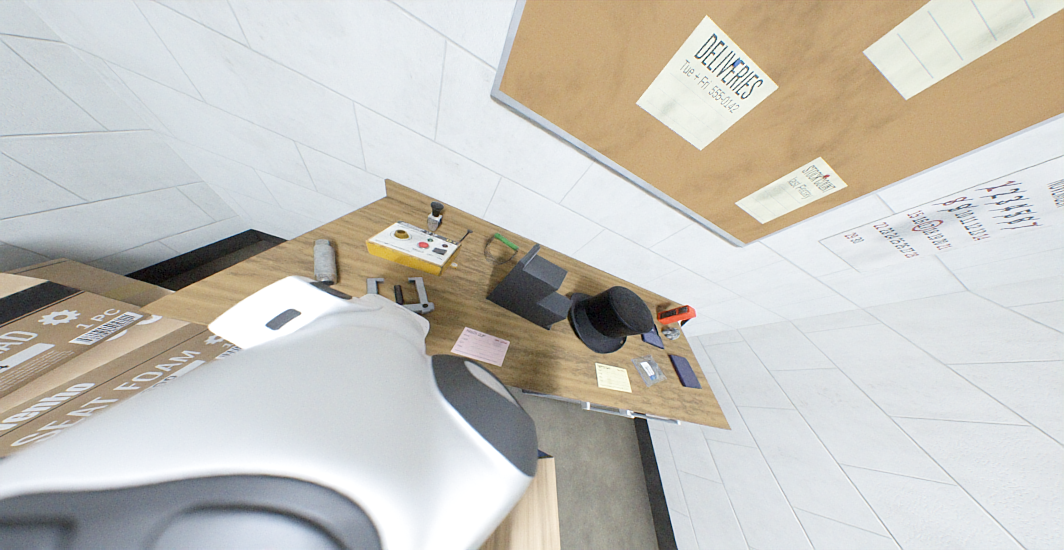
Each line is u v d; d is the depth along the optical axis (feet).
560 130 1.441
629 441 4.007
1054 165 1.239
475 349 1.478
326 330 0.289
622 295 1.912
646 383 1.999
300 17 1.195
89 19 1.349
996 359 1.889
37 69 1.450
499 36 1.141
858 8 0.886
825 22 0.926
